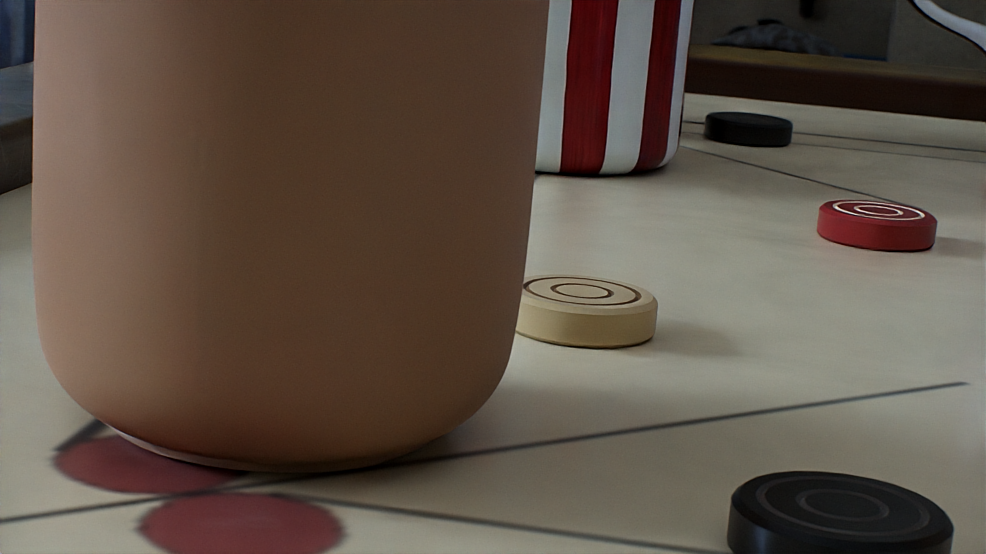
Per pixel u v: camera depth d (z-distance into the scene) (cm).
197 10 24.8
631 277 42.2
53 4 26.4
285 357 25.9
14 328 34.1
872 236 47.3
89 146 26.0
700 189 54.3
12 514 25.1
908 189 57.2
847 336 38.3
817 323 39.3
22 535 24.4
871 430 32.0
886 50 385.8
